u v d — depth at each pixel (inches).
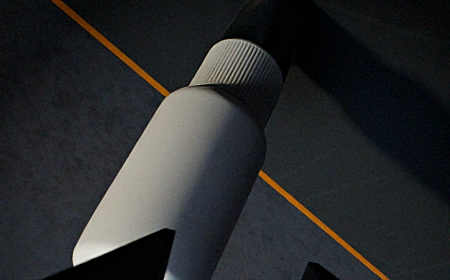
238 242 11.43
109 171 10.03
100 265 2.26
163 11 7.13
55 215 9.27
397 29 6.24
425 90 6.79
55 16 10.01
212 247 4.75
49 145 9.46
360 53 6.66
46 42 9.81
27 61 9.53
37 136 9.37
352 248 10.34
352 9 6.22
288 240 12.26
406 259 9.91
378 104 7.21
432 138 7.38
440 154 7.57
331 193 9.07
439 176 7.92
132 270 2.31
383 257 10.10
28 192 9.09
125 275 2.24
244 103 5.38
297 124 8.01
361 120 7.54
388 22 6.20
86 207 9.63
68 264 9.24
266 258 11.78
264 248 11.81
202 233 4.62
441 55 6.32
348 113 7.51
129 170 4.75
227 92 5.21
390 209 8.90
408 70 6.63
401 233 9.32
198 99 5.04
